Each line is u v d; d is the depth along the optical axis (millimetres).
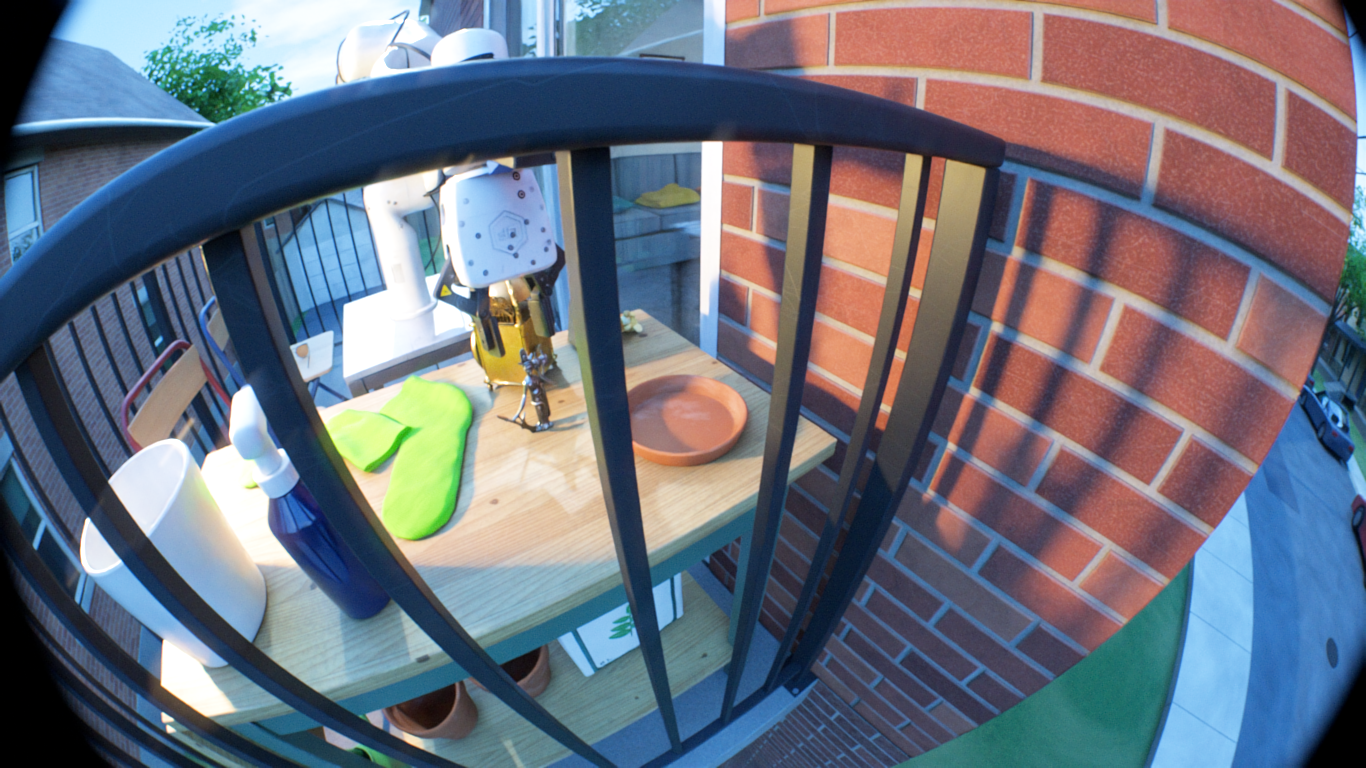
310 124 55
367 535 116
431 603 145
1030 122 262
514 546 319
